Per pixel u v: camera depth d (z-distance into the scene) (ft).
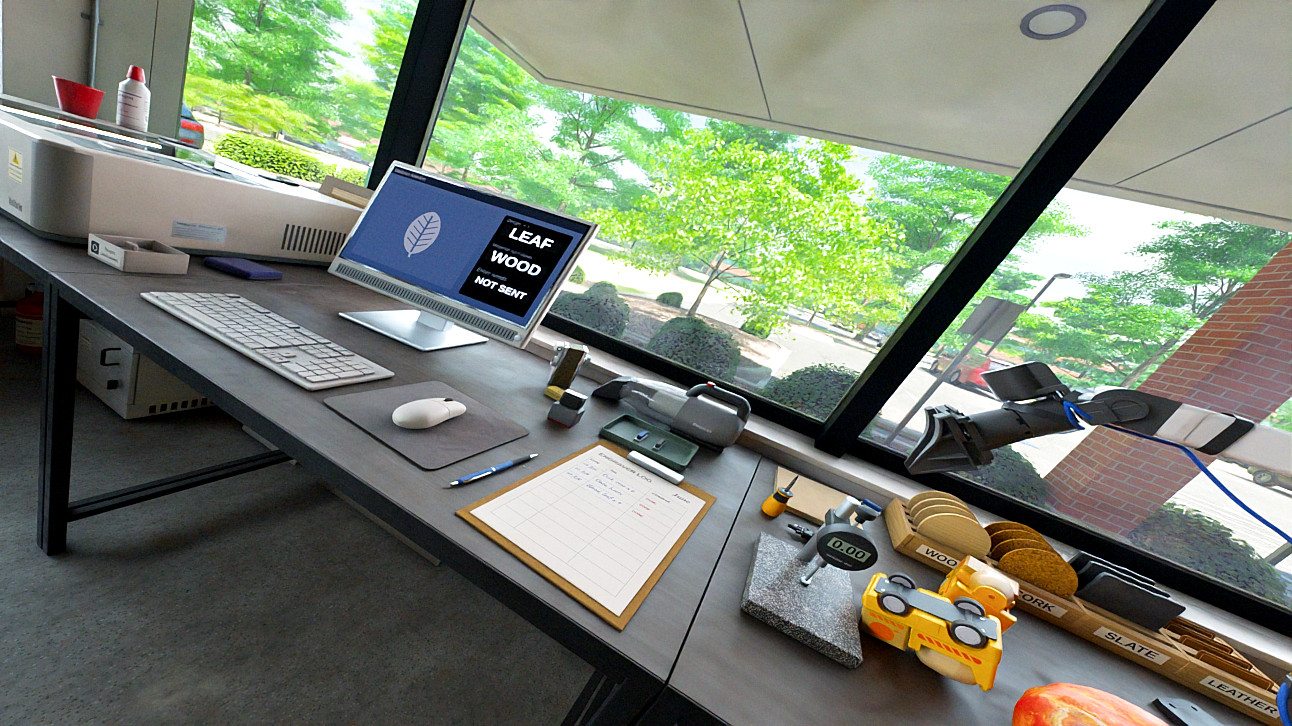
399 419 1.856
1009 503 2.860
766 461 2.865
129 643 2.673
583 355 2.949
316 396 1.945
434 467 1.700
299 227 3.686
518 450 2.035
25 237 2.640
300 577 3.417
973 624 1.383
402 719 2.731
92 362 4.497
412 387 2.294
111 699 2.405
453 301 3.032
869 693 1.314
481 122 98.188
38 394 4.422
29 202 2.585
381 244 3.180
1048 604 2.016
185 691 2.535
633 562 1.528
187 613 2.929
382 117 86.495
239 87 59.987
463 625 3.453
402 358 2.644
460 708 2.889
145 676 2.545
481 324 2.970
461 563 1.377
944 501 2.390
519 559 1.396
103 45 4.945
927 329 2.722
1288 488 46.710
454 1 3.945
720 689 1.174
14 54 4.531
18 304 4.728
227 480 4.113
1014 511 2.856
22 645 2.508
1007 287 121.978
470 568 1.364
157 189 2.859
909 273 61.973
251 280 3.152
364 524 4.114
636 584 1.432
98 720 2.311
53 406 2.571
